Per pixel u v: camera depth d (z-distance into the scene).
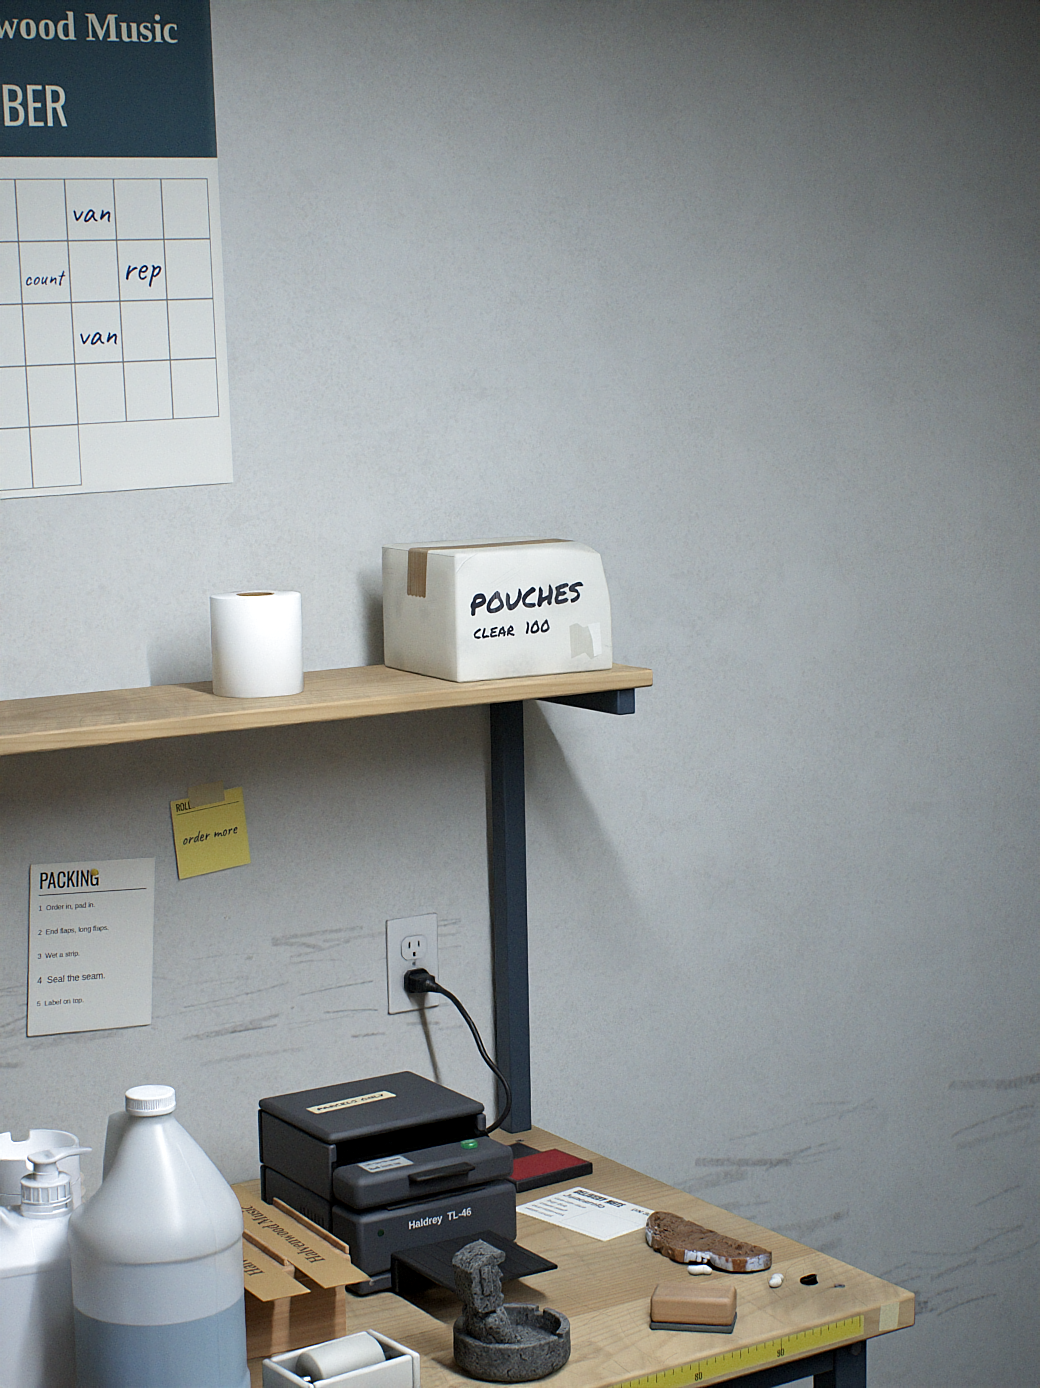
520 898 3.078
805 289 3.280
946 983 3.540
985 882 3.560
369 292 2.938
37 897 2.789
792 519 3.307
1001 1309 3.666
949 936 3.533
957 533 3.464
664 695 3.225
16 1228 2.292
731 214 3.204
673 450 3.193
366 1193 2.562
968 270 3.427
